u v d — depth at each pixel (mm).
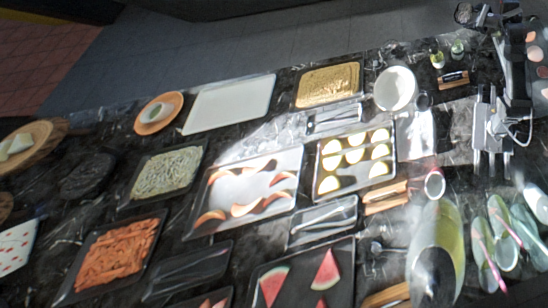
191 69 1814
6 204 678
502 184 770
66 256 659
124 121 864
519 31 543
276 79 965
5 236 627
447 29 2062
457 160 807
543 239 694
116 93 1700
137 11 2128
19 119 1555
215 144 825
